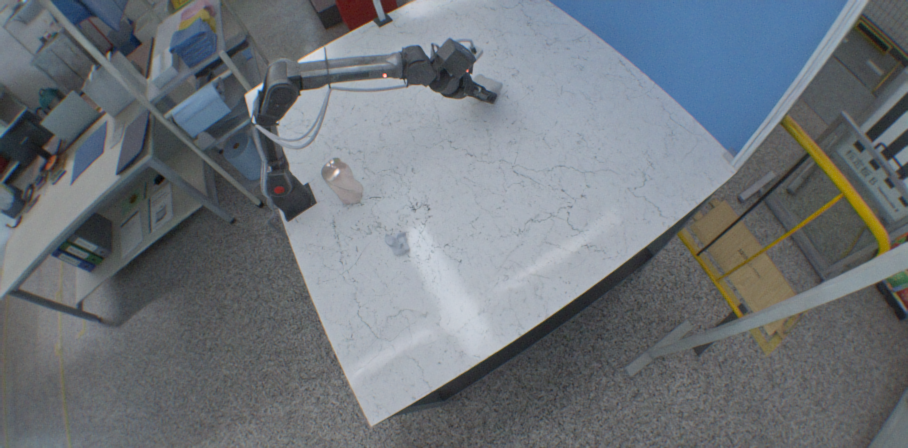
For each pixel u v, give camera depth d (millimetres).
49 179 1426
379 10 1197
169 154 2130
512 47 1104
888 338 1264
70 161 1472
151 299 1897
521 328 766
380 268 857
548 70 1046
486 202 892
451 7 1234
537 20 1151
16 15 1966
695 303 1538
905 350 1213
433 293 819
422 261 852
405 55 685
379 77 690
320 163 1006
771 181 1720
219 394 1620
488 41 1128
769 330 1420
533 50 1088
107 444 1535
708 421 1326
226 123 1541
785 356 1365
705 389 1383
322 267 876
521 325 768
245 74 1567
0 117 2597
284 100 627
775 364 1361
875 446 987
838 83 1883
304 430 1518
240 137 1785
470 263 836
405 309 811
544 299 784
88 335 1855
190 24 1252
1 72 2303
